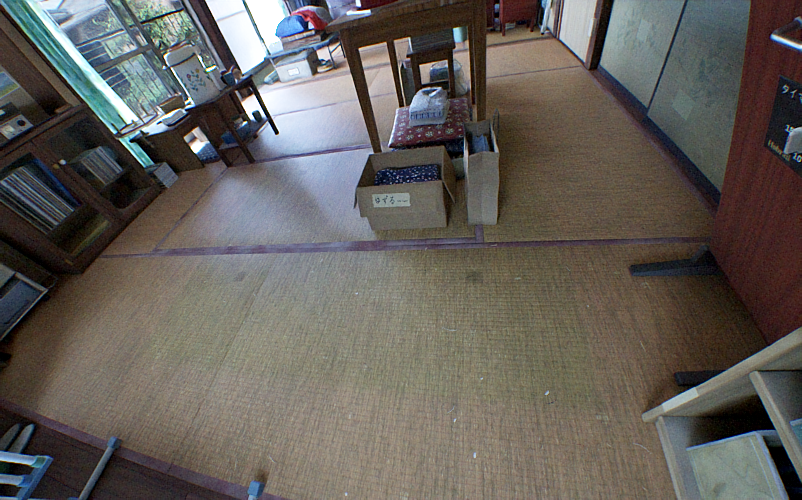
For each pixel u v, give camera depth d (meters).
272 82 3.530
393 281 1.033
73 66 1.761
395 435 0.706
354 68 1.090
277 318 1.036
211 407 0.858
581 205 1.073
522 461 0.612
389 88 2.431
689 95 1.021
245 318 1.069
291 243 1.305
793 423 0.287
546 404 0.676
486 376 0.752
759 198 0.470
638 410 0.618
